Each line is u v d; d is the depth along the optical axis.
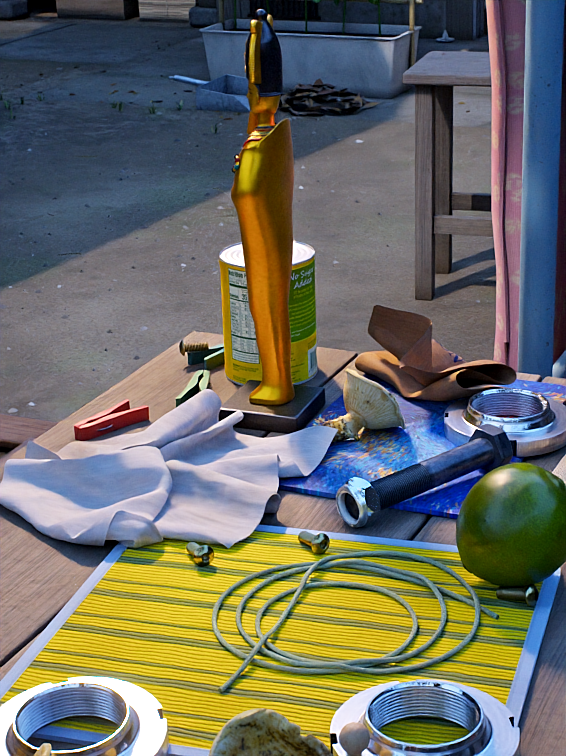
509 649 0.873
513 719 0.791
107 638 0.898
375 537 1.005
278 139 1.117
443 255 3.321
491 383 1.202
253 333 1.244
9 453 2.419
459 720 0.801
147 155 4.441
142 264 3.465
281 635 0.895
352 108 4.862
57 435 1.184
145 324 3.090
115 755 0.770
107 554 1.002
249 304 1.168
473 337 2.965
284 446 1.128
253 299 1.161
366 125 4.722
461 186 4.015
